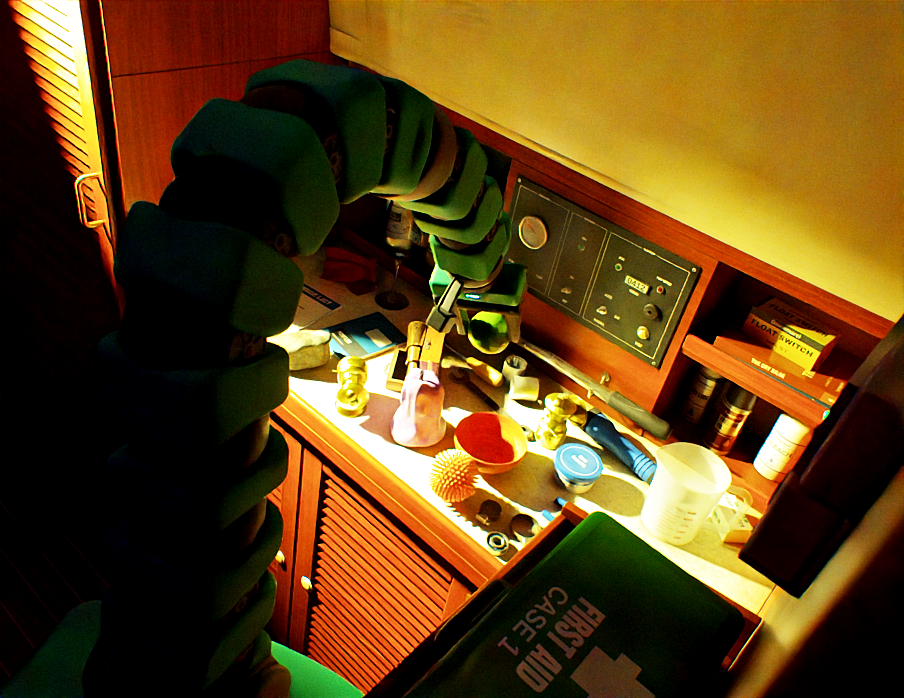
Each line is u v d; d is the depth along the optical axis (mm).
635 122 1111
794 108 948
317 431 1210
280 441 553
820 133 942
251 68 1375
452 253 832
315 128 493
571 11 1091
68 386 1841
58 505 2077
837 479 348
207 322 457
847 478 344
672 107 1058
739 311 1325
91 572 1937
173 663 561
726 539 1175
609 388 1349
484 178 756
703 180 1083
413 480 1170
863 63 873
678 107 1052
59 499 2093
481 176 740
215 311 446
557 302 1352
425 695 570
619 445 1269
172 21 1224
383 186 591
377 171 558
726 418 1283
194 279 443
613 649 628
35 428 2154
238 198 457
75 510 2073
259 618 617
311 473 1306
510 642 616
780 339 1177
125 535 542
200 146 473
